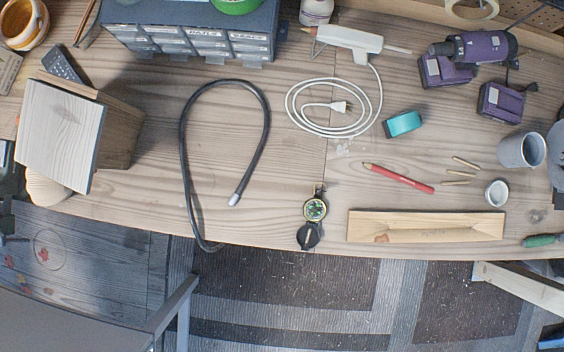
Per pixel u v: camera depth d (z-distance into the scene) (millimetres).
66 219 1667
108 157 672
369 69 811
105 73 810
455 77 734
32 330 725
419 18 812
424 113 803
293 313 1631
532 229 780
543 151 693
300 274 1647
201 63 811
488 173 792
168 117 801
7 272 1637
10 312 772
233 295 1638
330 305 1635
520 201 786
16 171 741
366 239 762
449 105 805
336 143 797
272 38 659
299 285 1643
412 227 764
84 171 575
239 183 781
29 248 1651
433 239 761
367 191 789
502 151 768
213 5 632
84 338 777
